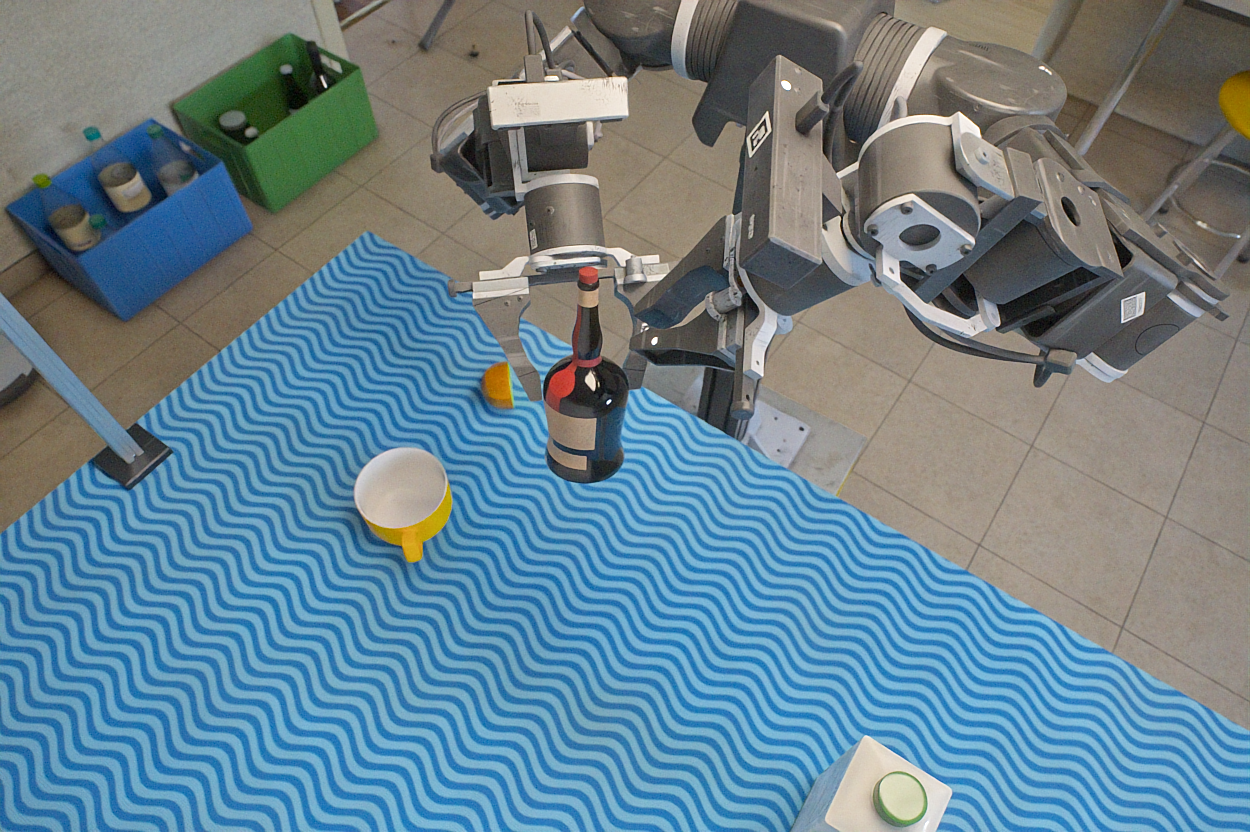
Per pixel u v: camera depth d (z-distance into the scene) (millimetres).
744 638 853
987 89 617
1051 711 820
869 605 876
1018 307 489
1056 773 789
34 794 760
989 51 652
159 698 809
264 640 842
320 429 978
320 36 2427
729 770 784
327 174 2321
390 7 2763
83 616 851
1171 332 518
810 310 2091
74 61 1909
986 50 652
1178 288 496
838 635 857
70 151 2004
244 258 2144
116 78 2007
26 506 1752
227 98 2247
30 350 769
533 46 536
